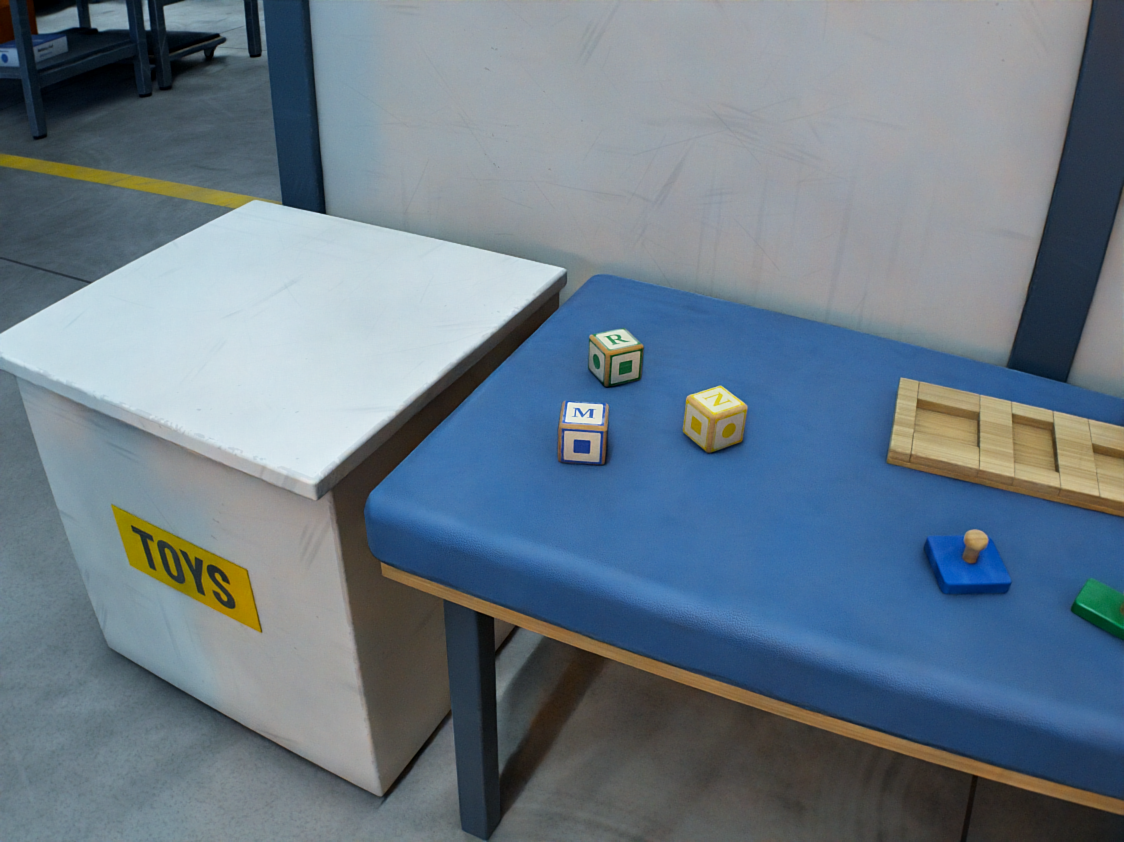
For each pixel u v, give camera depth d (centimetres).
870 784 95.7
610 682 108.1
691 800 94.6
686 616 58.4
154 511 85.6
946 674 53.1
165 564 89.3
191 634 94.5
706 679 61.5
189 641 95.6
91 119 296.4
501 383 78.7
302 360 81.3
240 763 96.8
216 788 93.9
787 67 86.0
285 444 71.1
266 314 88.2
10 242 211.5
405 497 66.3
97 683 104.7
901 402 74.8
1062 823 89.7
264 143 268.5
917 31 79.1
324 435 72.2
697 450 71.4
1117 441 70.6
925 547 61.9
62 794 91.3
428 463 69.5
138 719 100.8
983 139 81.2
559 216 104.9
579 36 93.3
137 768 95.2
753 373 80.8
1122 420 75.7
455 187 108.8
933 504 66.2
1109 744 49.1
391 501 66.2
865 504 66.2
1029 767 52.2
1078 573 59.9
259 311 88.7
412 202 112.5
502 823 92.2
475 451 70.9
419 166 109.5
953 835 89.7
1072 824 89.5
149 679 105.8
